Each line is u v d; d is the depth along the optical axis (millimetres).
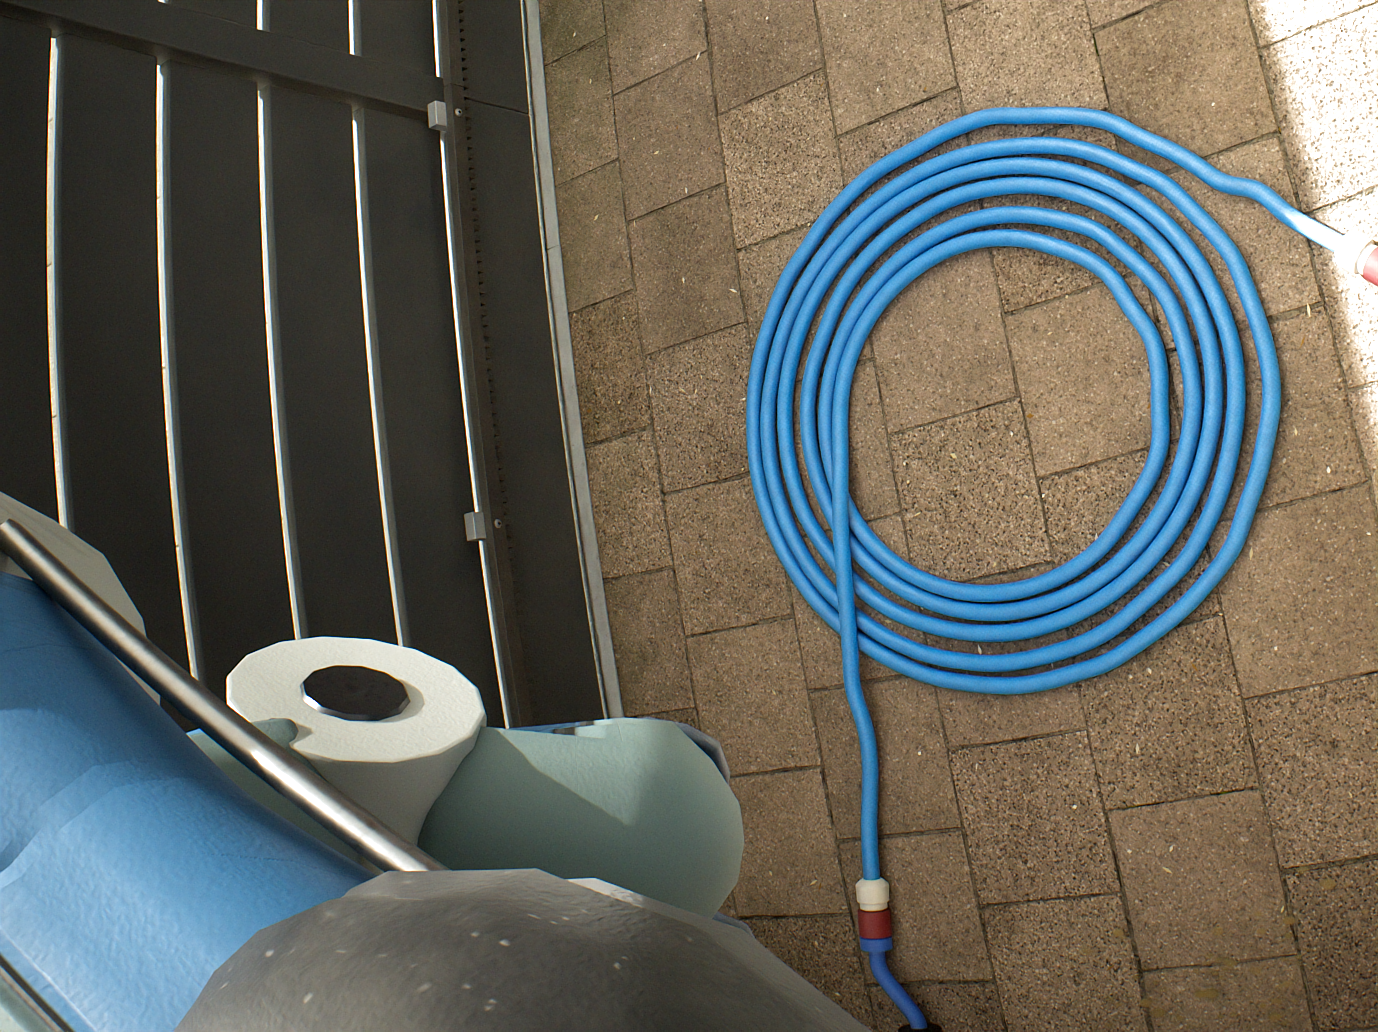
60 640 69
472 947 52
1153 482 1417
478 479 1633
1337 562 1322
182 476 1356
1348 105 1420
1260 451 1366
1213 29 1510
